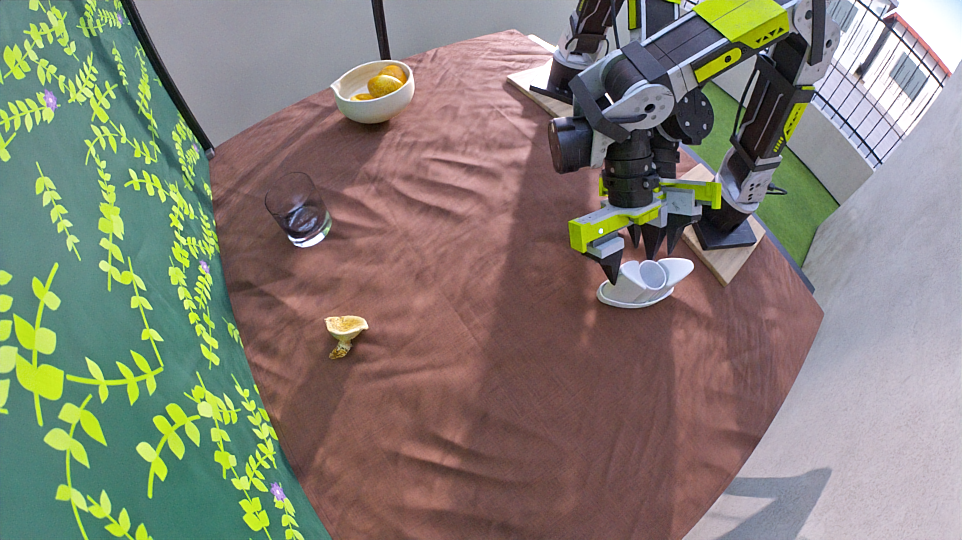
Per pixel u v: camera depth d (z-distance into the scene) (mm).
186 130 499
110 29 209
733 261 495
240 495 216
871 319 587
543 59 784
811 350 846
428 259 493
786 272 506
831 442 442
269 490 265
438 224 523
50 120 110
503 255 500
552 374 420
